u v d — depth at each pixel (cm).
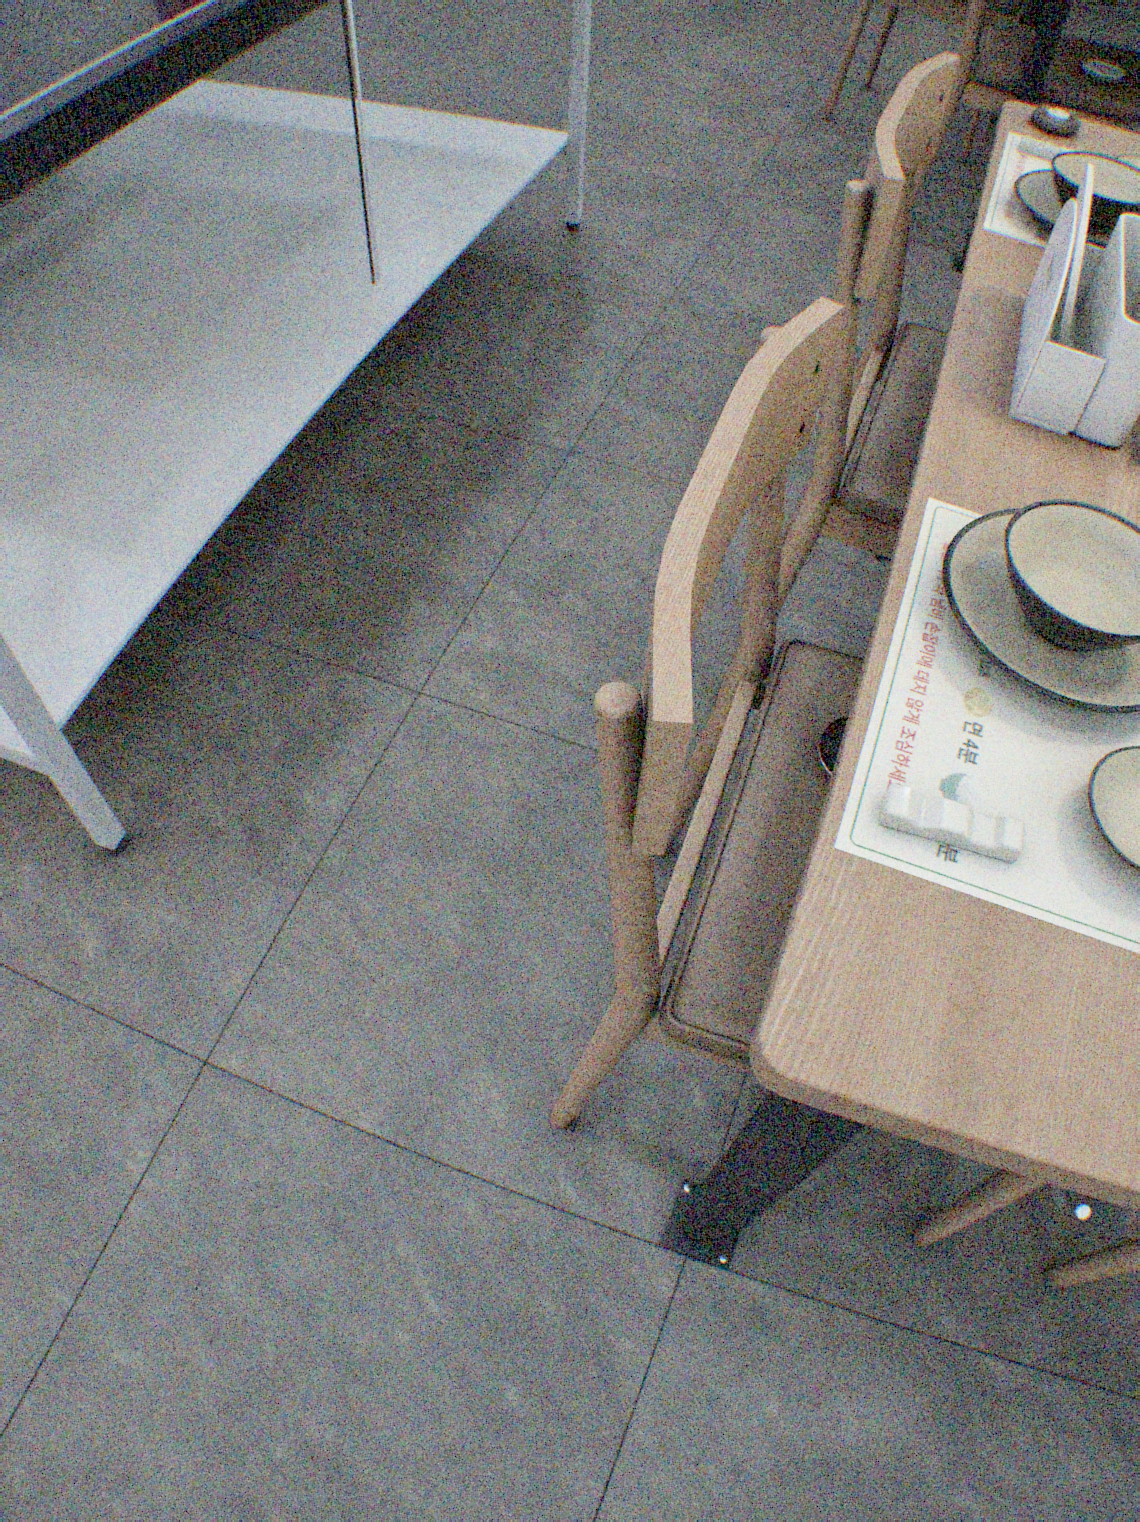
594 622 155.5
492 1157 111.4
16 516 131.2
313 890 128.1
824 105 281.8
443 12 312.4
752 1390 99.0
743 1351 101.2
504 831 134.6
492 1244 106.1
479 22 307.7
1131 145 107.7
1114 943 48.7
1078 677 57.3
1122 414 68.7
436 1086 115.4
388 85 272.3
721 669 151.9
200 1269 102.1
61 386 147.9
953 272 226.4
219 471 137.6
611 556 163.6
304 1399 95.8
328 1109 113.0
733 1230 95.3
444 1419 95.8
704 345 199.5
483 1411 96.5
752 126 267.6
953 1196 111.2
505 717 144.7
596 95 274.0
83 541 129.0
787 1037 45.3
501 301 204.8
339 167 192.7
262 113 208.1
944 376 74.9
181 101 211.4
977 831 50.8
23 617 121.2
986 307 81.7
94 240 173.9
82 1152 107.8
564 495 171.2
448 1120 113.3
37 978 118.7
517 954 125.1
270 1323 99.7
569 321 201.6
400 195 186.1
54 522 130.8
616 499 171.3
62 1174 106.2
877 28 331.0
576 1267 105.3
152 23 84.5
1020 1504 93.2
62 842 129.4
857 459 112.6
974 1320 103.6
